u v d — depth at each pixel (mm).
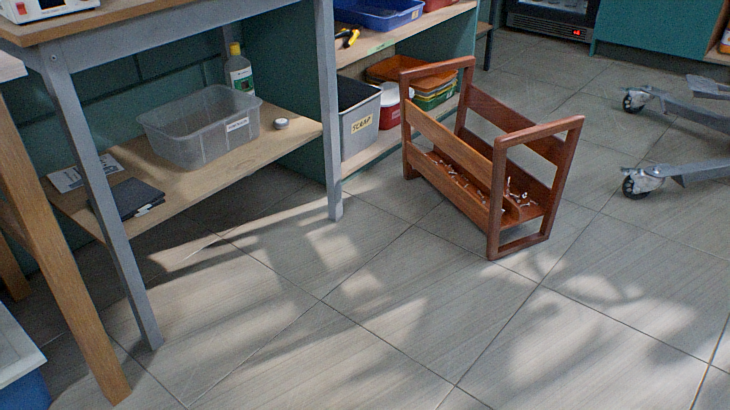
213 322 1338
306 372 1214
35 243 888
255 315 1354
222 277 1466
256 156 1386
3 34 828
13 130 799
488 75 2530
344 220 1659
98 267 1507
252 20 1658
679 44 2401
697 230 1590
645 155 1936
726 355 1231
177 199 1238
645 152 1949
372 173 1870
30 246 922
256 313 1359
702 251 1519
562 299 1379
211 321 1340
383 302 1382
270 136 1470
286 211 1702
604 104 2266
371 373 1209
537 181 1535
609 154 1943
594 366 1213
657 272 1451
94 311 1024
